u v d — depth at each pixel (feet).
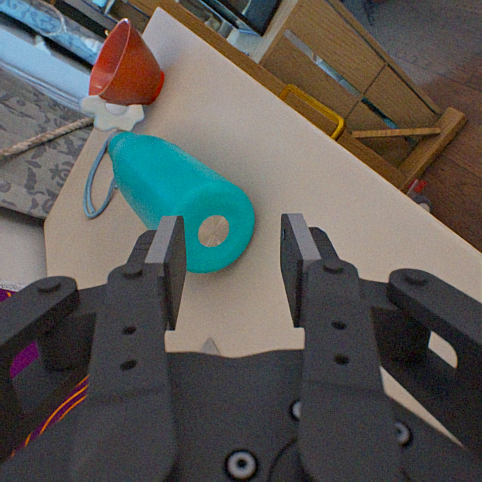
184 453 0.190
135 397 0.185
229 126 1.278
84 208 2.041
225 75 1.389
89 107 1.633
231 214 0.974
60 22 6.582
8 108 2.725
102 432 0.168
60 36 6.715
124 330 0.244
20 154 2.617
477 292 0.620
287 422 0.205
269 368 0.240
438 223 0.697
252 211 1.000
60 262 2.130
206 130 1.379
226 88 1.359
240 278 1.035
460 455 0.188
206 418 0.208
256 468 0.182
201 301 1.129
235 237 1.007
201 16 8.090
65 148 2.880
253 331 0.948
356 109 3.466
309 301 0.267
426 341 0.325
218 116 1.346
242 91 1.280
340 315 0.252
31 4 6.272
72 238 2.096
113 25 7.957
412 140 4.004
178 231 0.427
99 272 1.713
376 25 4.965
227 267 1.087
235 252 1.022
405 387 0.323
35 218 2.826
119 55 1.835
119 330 0.242
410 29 4.561
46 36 7.126
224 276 1.085
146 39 2.117
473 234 3.448
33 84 6.378
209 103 1.417
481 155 3.585
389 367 0.337
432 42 4.296
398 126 3.764
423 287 0.311
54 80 6.657
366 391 0.193
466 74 3.907
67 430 0.202
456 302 0.293
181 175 0.980
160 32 1.990
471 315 0.278
